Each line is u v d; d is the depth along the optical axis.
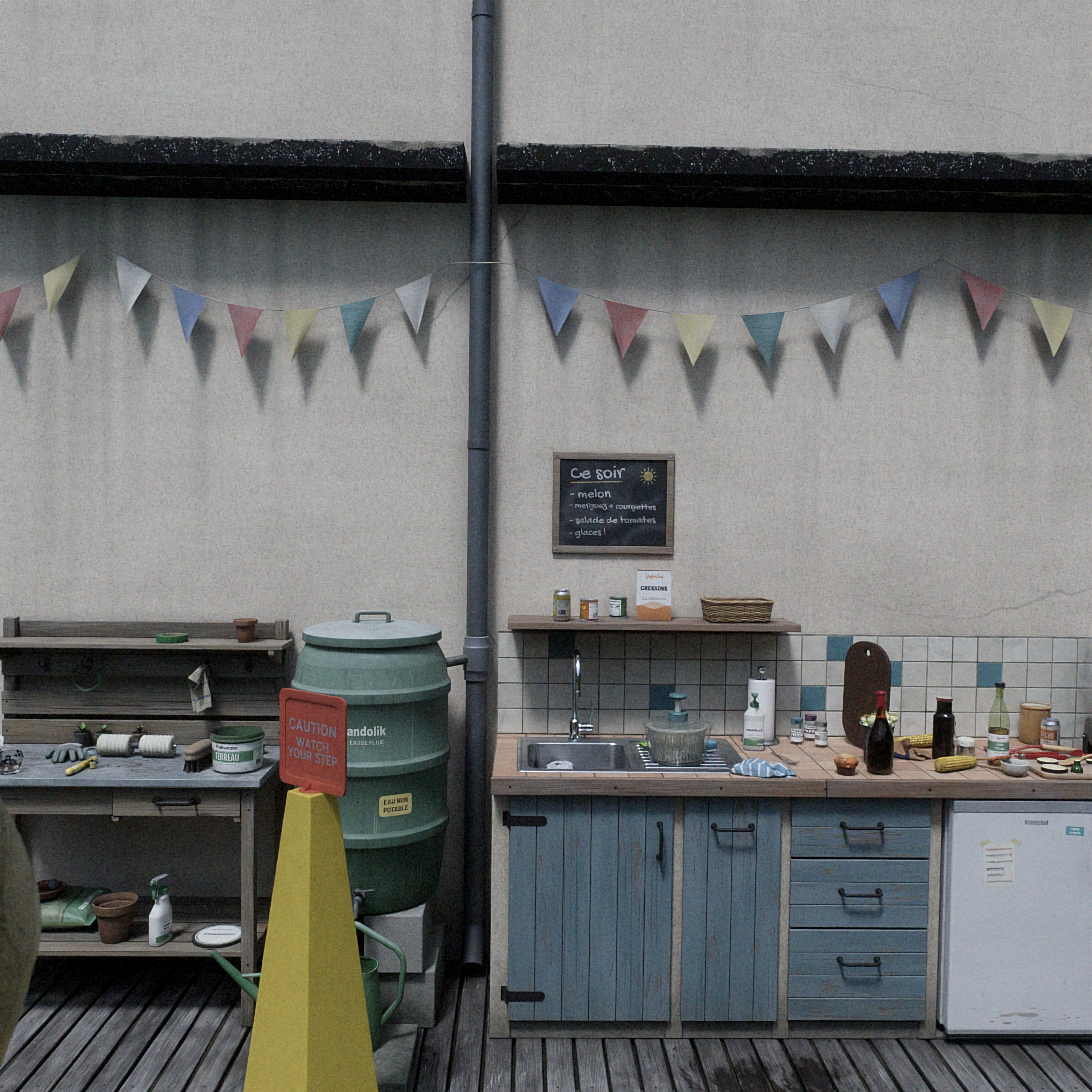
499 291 3.924
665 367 3.947
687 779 3.343
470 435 3.848
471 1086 3.144
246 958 3.467
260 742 3.535
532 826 3.377
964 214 3.947
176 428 3.920
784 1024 3.440
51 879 3.737
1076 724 4.002
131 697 3.871
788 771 3.393
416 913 3.462
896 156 3.719
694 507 3.970
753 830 3.351
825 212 3.937
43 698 3.864
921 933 3.416
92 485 3.922
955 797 3.361
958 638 3.980
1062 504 3.997
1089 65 3.935
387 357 3.925
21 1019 3.514
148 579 3.940
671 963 3.425
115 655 3.863
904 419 3.973
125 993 3.705
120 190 3.853
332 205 3.900
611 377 3.945
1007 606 4.008
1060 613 4.013
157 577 3.940
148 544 3.935
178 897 3.930
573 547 3.952
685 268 3.934
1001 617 4.010
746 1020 3.416
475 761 3.881
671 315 3.940
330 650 3.429
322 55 3.878
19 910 0.706
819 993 3.417
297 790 2.664
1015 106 3.935
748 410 3.960
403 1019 3.481
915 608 4.002
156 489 3.928
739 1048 3.386
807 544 3.984
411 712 3.434
